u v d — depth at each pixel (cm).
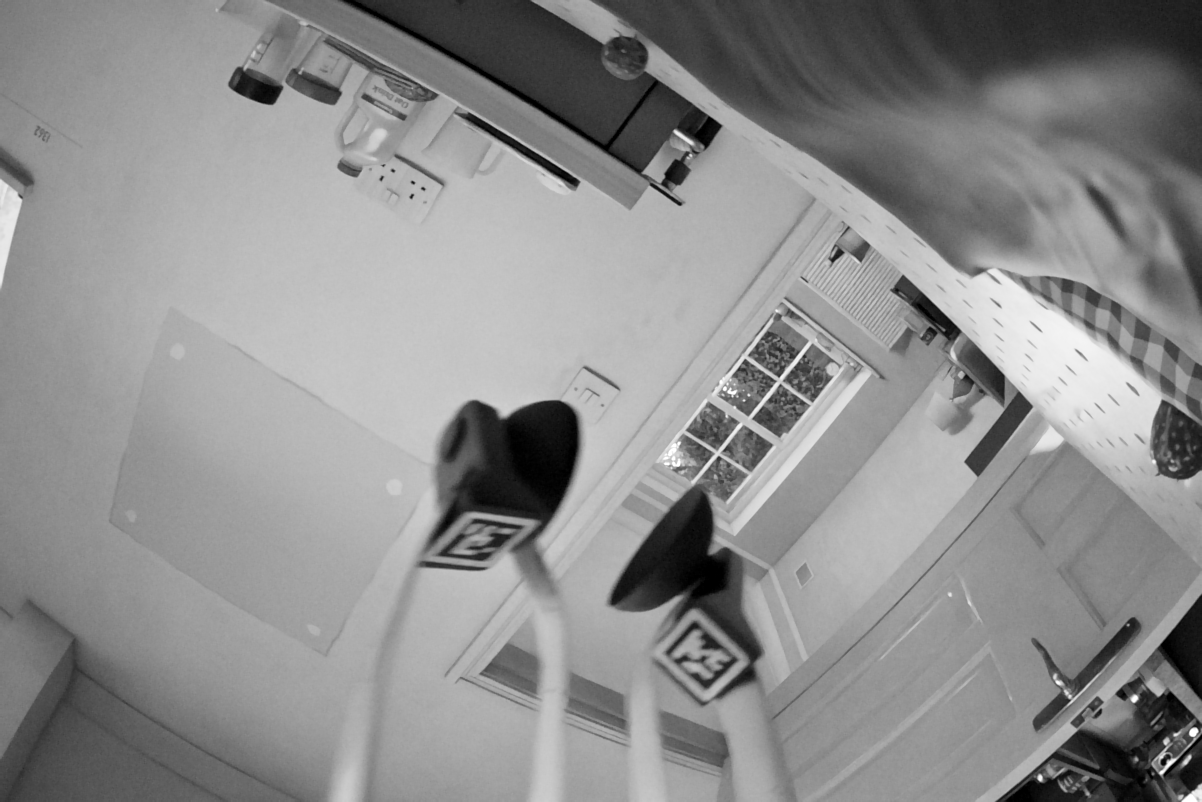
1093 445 57.0
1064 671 85.9
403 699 167.1
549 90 67.4
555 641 12.5
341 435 135.0
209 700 168.9
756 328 128.3
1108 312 16.8
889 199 19.2
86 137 103.7
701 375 131.1
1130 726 208.9
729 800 160.1
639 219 120.3
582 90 67.5
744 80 16.7
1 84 93.4
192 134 107.2
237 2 97.1
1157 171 7.0
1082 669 81.9
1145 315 11.6
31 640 144.6
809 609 500.9
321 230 117.7
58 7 88.9
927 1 7.0
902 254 56.2
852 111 13.9
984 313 48.9
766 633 523.4
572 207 118.9
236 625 156.0
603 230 120.9
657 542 20.1
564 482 15.7
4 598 154.1
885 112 12.4
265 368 128.1
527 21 63.9
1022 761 80.2
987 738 94.0
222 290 120.9
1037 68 6.0
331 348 127.3
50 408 128.4
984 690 104.0
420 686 165.0
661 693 385.5
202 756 179.9
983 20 6.1
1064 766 163.6
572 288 125.0
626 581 19.6
